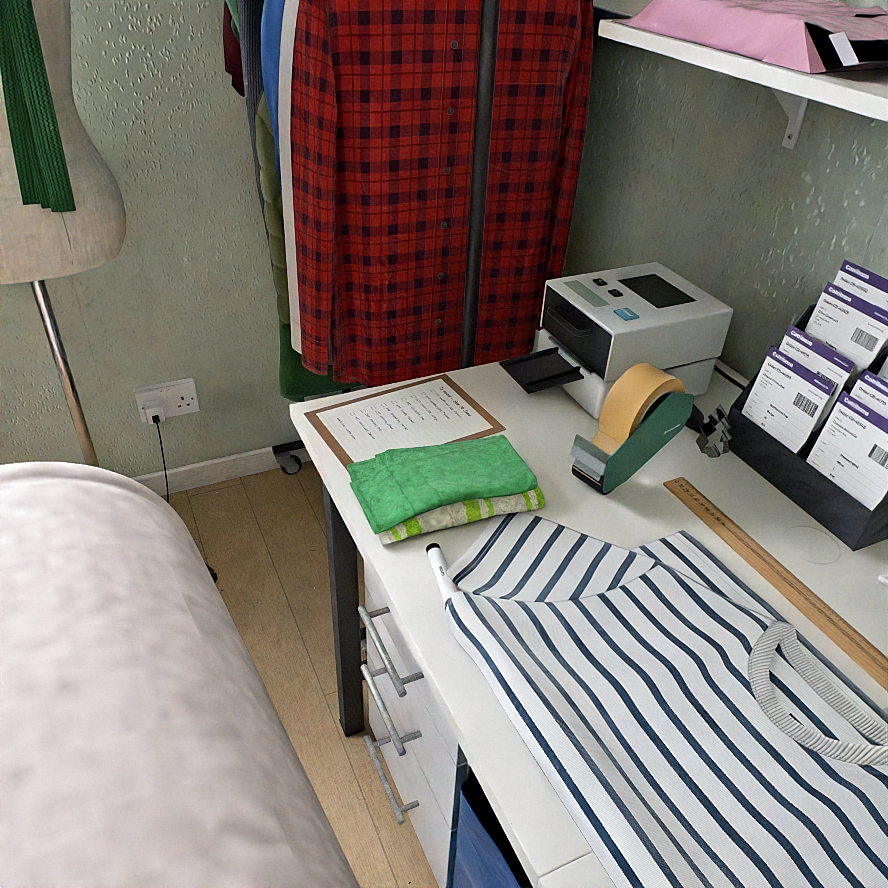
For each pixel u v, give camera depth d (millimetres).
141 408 1908
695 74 1214
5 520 577
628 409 940
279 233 1391
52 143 1158
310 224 1170
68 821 398
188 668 519
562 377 1108
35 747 430
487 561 875
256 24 1266
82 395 1858
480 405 1138
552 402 1156
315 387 1800
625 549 899
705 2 880
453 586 827
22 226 1247
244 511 2061
